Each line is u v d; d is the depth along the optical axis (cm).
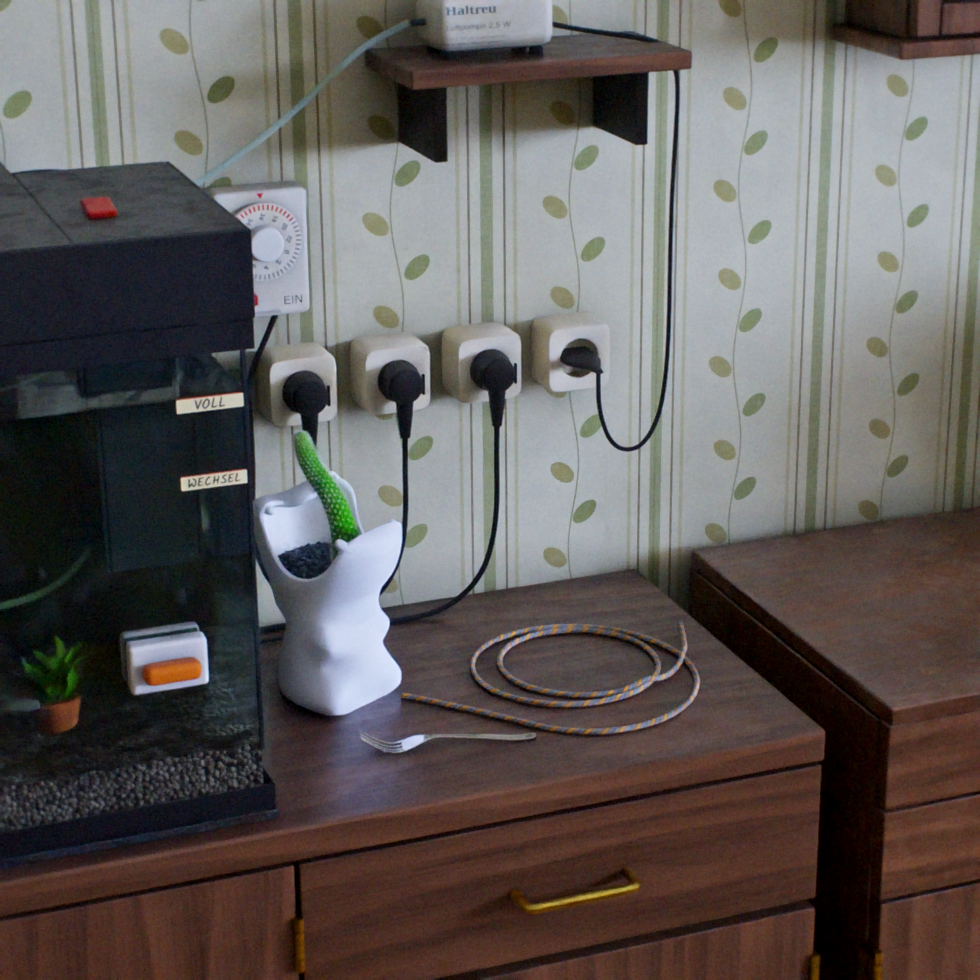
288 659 198.2
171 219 166.1
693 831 192.1
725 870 194.6
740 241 220.9
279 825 178.3
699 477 227.9
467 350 209.3
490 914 187.4
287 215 199.1
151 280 161.7
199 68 196.4
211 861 176.1
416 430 215.0
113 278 160.6
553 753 189.7
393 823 180.9
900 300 229.7
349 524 194.3
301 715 196.9
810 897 199.0
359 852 181.1
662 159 215.1
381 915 183.6
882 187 224.7
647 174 215.0
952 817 199.2
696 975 197.2
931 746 195.8
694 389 224.4
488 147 208.3
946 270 230.5
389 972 185.6
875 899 200.5
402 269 209.2
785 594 216.3
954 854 200.7
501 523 221.5
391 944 184.8
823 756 194.3
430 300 211.2
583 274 216.0
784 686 211.4
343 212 205.3
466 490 218.9
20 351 160.1
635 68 196.9
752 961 198.9
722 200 218.8
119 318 161.7
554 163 211.2
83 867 172.5
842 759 202.4
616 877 190.7
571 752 189.8
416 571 219.8
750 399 227.1
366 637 197.2
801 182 221.2
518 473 220.4
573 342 214.9
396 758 189.1
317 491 194.6
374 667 198.0
